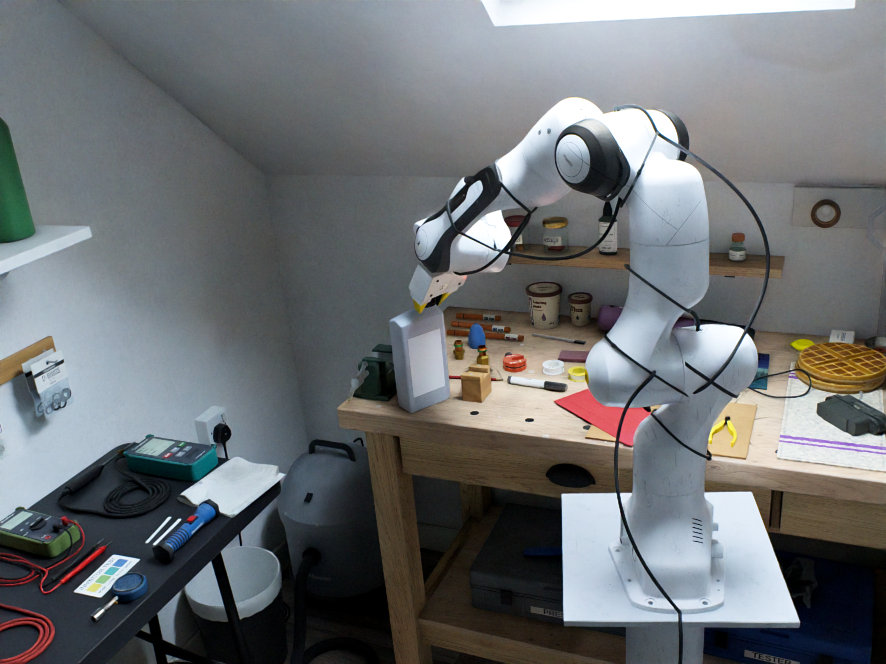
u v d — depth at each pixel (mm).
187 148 2178
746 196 1983
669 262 1198
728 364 1250
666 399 1266
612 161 1187
